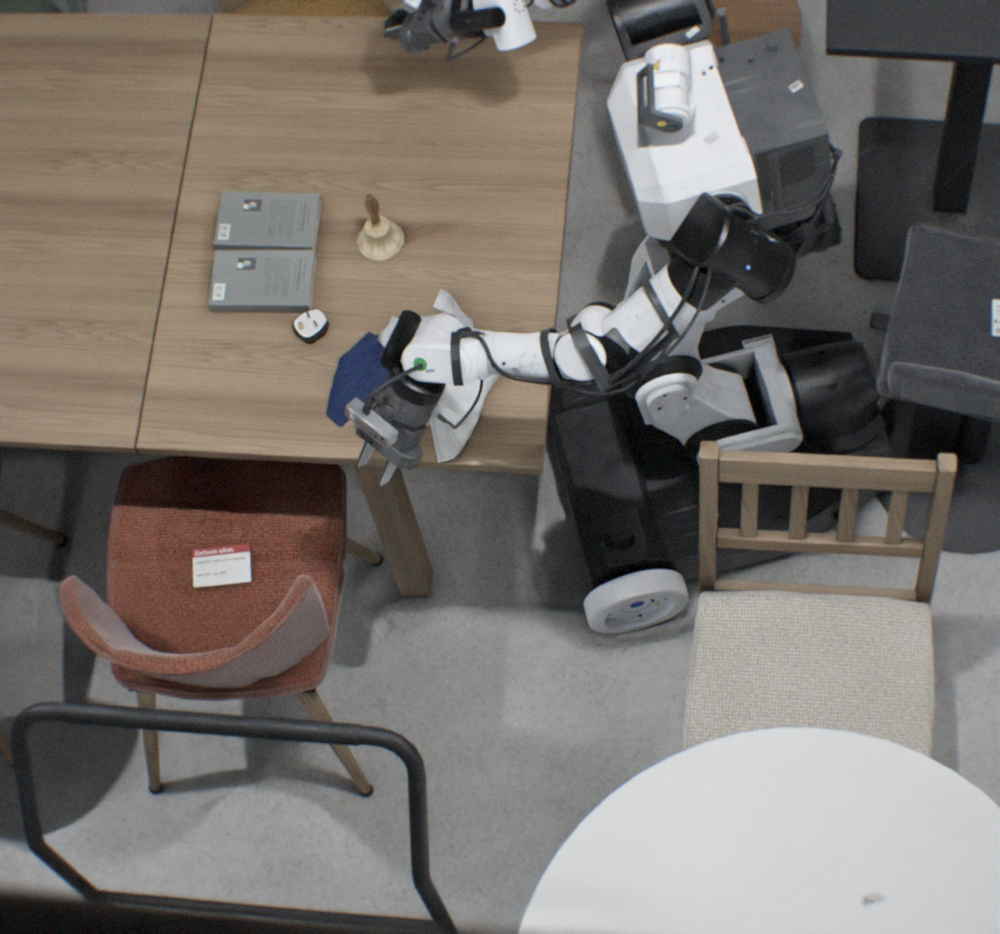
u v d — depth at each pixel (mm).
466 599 4550
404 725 4458
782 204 3386
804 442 4429
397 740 3255
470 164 4063
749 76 3359
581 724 4427
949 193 4707
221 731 3279
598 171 4911
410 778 3282
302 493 4159
